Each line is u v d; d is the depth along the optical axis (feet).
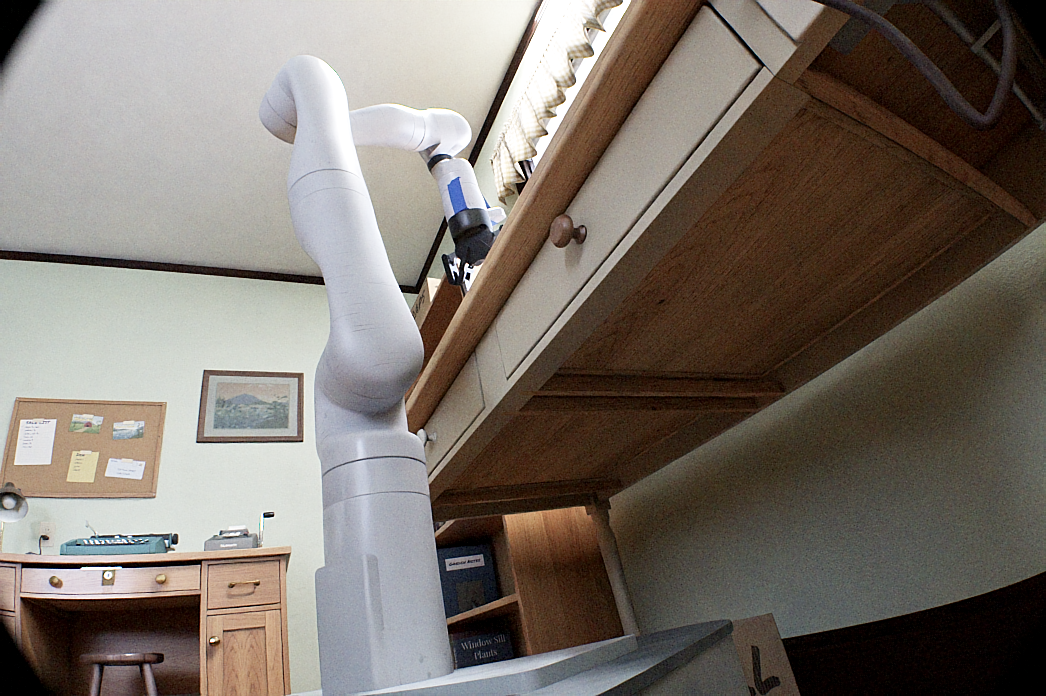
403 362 1.541
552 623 4.329
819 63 1.498
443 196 2.970
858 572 2.821
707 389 2.743
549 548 4.706
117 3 5.509
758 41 1.114
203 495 7.667
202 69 6.605
